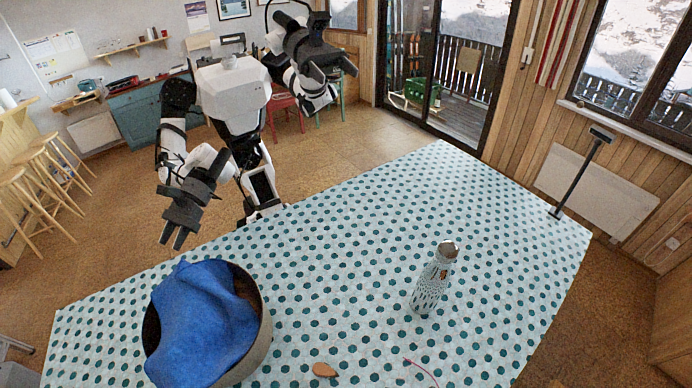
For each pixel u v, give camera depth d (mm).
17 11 1508
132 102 2544
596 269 1414
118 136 2829
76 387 372
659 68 974
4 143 1570
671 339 823
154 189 2213
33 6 1580
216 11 2891
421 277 519
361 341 542
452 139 2743
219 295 487
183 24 2725
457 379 454
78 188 2234
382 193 961
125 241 1674
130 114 2596
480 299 609
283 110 3611
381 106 3604
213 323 449
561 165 1667
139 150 2885
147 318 440
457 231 805
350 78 3491
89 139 2570
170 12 2538
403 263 718
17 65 1715
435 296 510
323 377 455
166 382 319
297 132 3038
